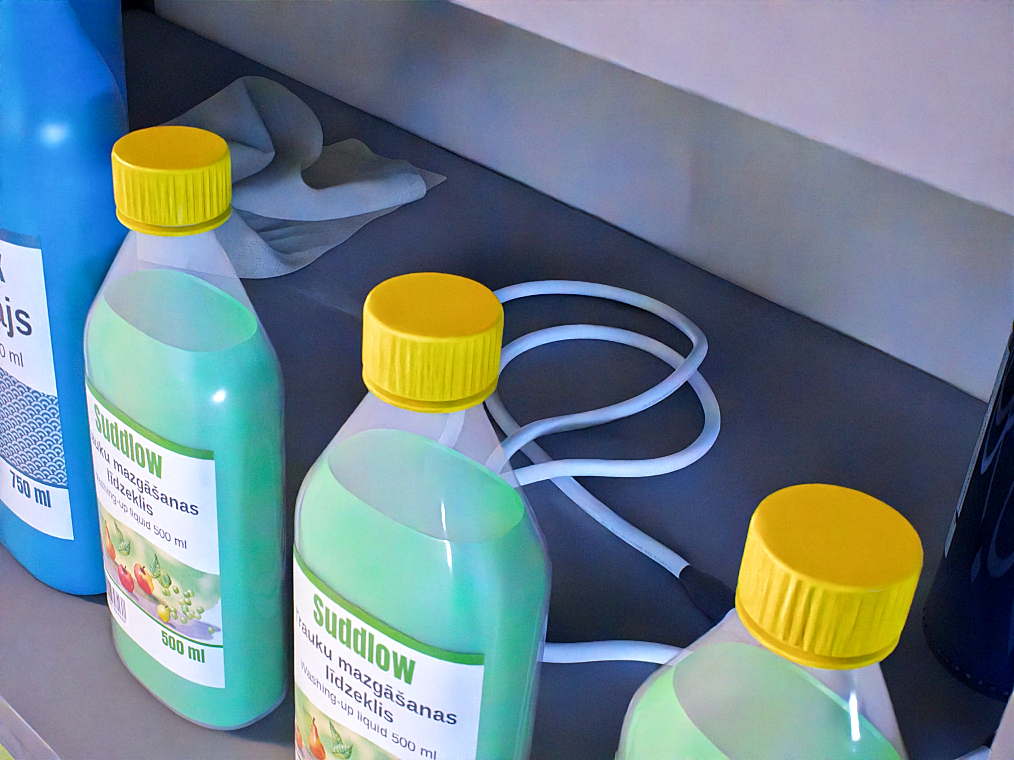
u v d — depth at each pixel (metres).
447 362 0.339
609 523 0.619
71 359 0.498
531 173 0.931
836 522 0.285
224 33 1.120
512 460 0.664
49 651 0.534
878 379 0.754
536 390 0.718
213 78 1.055
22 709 0.508
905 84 0.173
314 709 0.417
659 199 0.861
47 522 0.539
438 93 0.968
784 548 0.277
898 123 0.175
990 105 0.166
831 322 0.802
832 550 0.277
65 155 0.458
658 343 0.753
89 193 0.470
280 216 0.850
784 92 0.185
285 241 0.834
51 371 0.499
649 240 0.878
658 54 0.198
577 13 0.206
